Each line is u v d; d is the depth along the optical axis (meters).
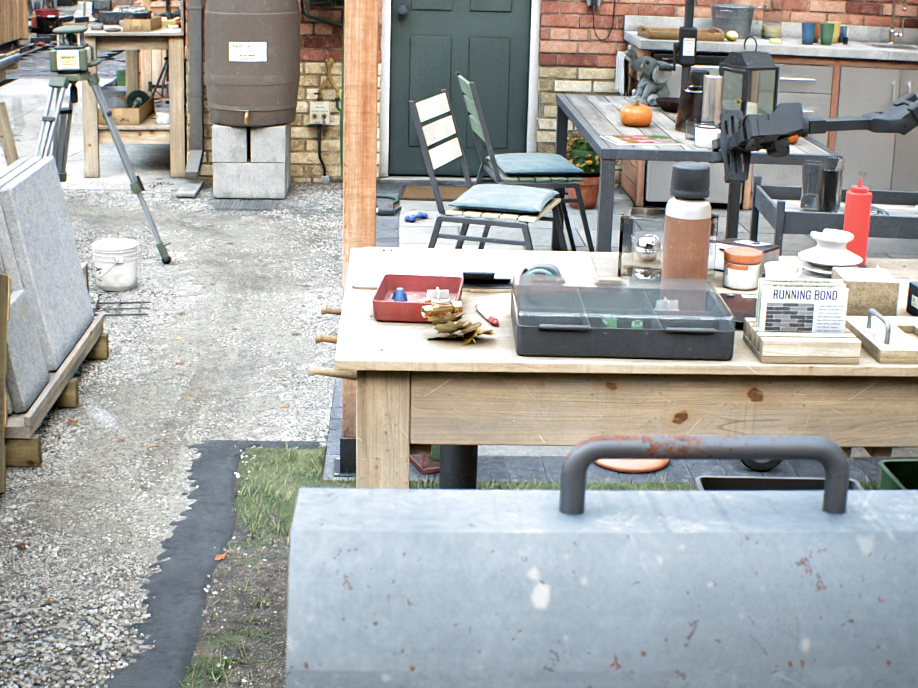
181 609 3.304
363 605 0.849
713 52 7.765
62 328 4.679
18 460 4.111
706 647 0.847
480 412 2.425
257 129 7.861
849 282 2.624
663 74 6.396
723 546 0.873
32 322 4.373
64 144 6.516
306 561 0.859
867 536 0.879
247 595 3.391
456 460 3.053
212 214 7.534
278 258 6.630
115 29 8.271
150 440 4.356
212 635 3.198
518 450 4.365
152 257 6.619
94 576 3.461
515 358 2.383
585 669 0.839
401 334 2.499
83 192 8.078
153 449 4.285
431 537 0.868
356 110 3.859
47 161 4.853
